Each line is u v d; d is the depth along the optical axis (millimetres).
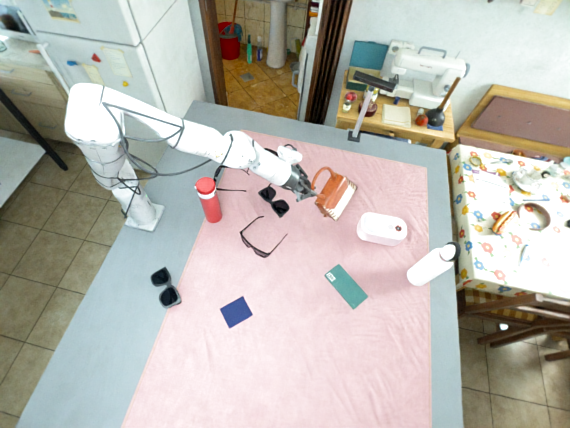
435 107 1734
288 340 1004
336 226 1229
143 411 884
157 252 1138
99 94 537
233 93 2861
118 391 907
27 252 1982
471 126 2014
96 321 1004
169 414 884
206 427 872
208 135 677
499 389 1706
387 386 948
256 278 1105
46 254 1982
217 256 1140
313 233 1208
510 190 1490
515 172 1528
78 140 541
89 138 535
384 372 968
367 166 1395
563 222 1409
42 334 1738
